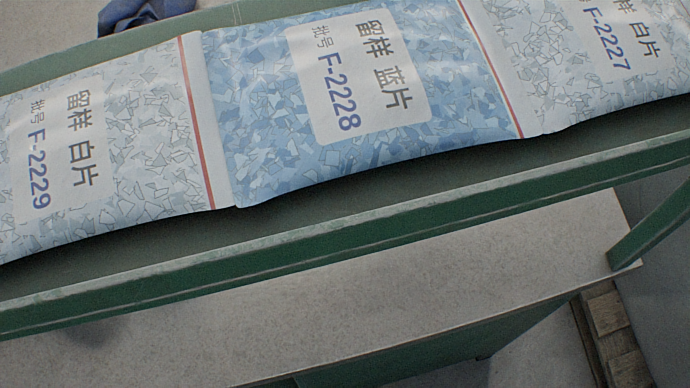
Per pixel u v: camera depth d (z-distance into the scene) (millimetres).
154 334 760
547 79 386
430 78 371
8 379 731
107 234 364
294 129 362
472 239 808
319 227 324
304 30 388
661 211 638
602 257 797
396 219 334
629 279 1442
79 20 950
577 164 338
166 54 391
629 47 385
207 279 343
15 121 365
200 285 349
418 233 368
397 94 365
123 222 350
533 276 789
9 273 354
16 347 748
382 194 374
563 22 394
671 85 383
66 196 346
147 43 417
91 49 417
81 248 361
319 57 378
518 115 378
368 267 794
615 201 828
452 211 347
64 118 363
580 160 339
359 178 378
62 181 347
